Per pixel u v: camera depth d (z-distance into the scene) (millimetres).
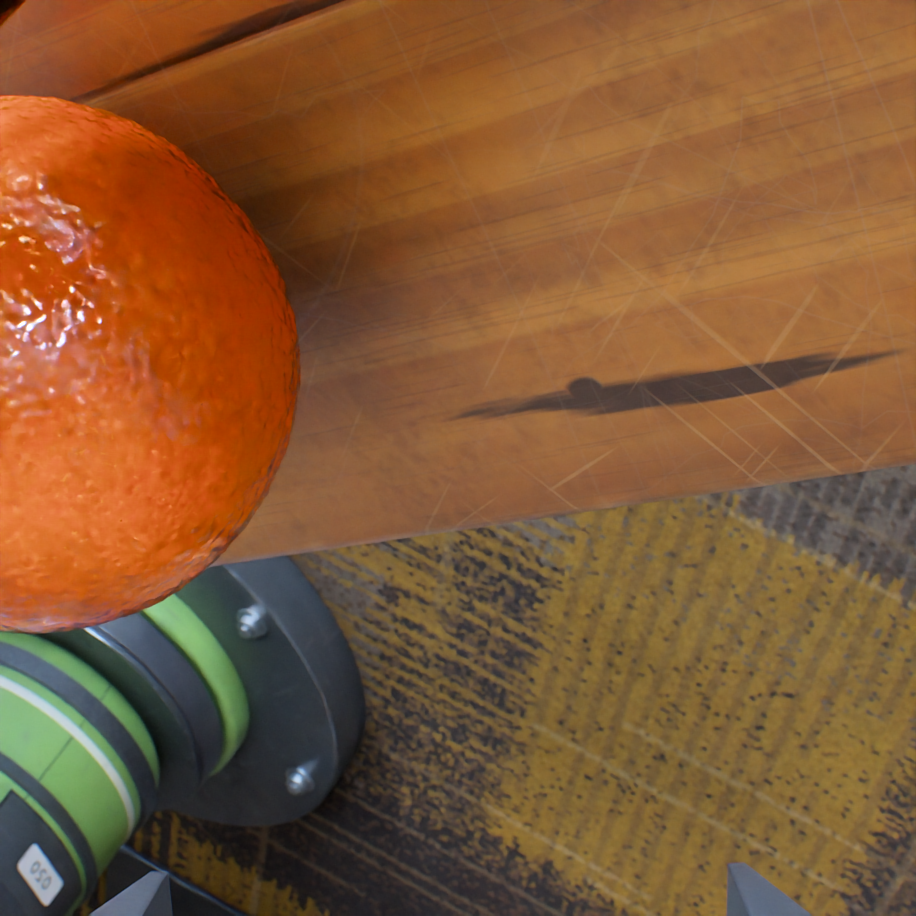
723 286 335
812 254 323
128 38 360
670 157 324
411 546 1750
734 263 331
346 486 411
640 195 331
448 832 2000
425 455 394
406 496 404
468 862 2017
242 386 339
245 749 1971
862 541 1511
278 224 373
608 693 1755
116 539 335
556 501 386
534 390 370
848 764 1672
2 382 322
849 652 1590
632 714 1758
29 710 1806
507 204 345
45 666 1824
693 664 1681
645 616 1671
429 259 361
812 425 345
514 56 325
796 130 310
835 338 331
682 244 333
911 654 1561
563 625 1725
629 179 330
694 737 1740
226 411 337
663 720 1744
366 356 384
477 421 382
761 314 335
